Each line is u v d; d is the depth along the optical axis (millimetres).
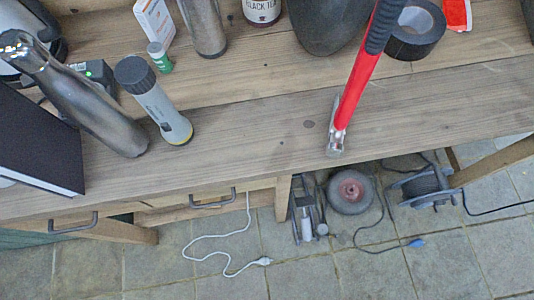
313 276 1282
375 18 284
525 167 1439
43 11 495
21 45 284
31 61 296
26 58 290
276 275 1286
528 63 583
